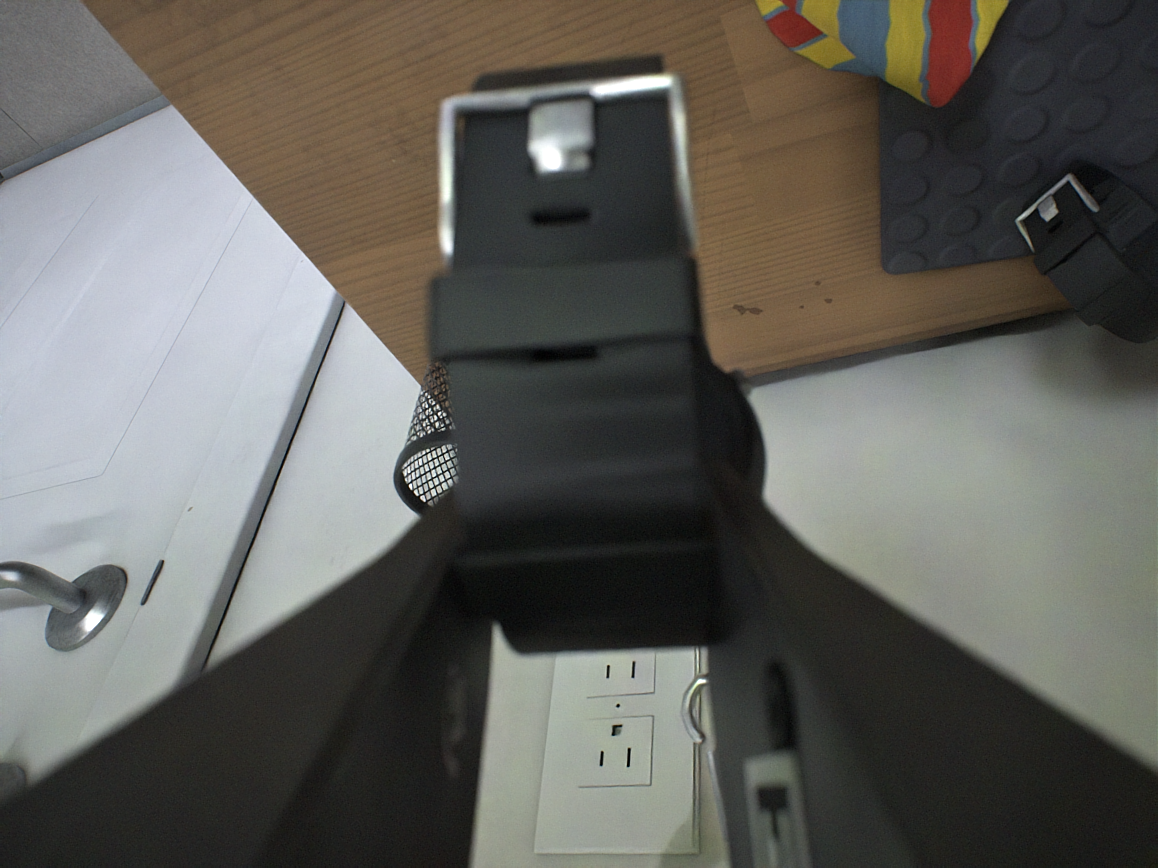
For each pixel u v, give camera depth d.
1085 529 0.337
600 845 0.335
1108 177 0.323
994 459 0.372
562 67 0.093
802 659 0.059
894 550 0.365
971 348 0.412
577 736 0.368
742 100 0.316
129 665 0.505
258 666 0.058
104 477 0.690
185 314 0.812
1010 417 0.381
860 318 0.400
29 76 1.299
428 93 0.325
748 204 0.353
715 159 0.337
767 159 0.335
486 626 0.094
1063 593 0.326
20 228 1.222
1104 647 0.308
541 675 0.401
